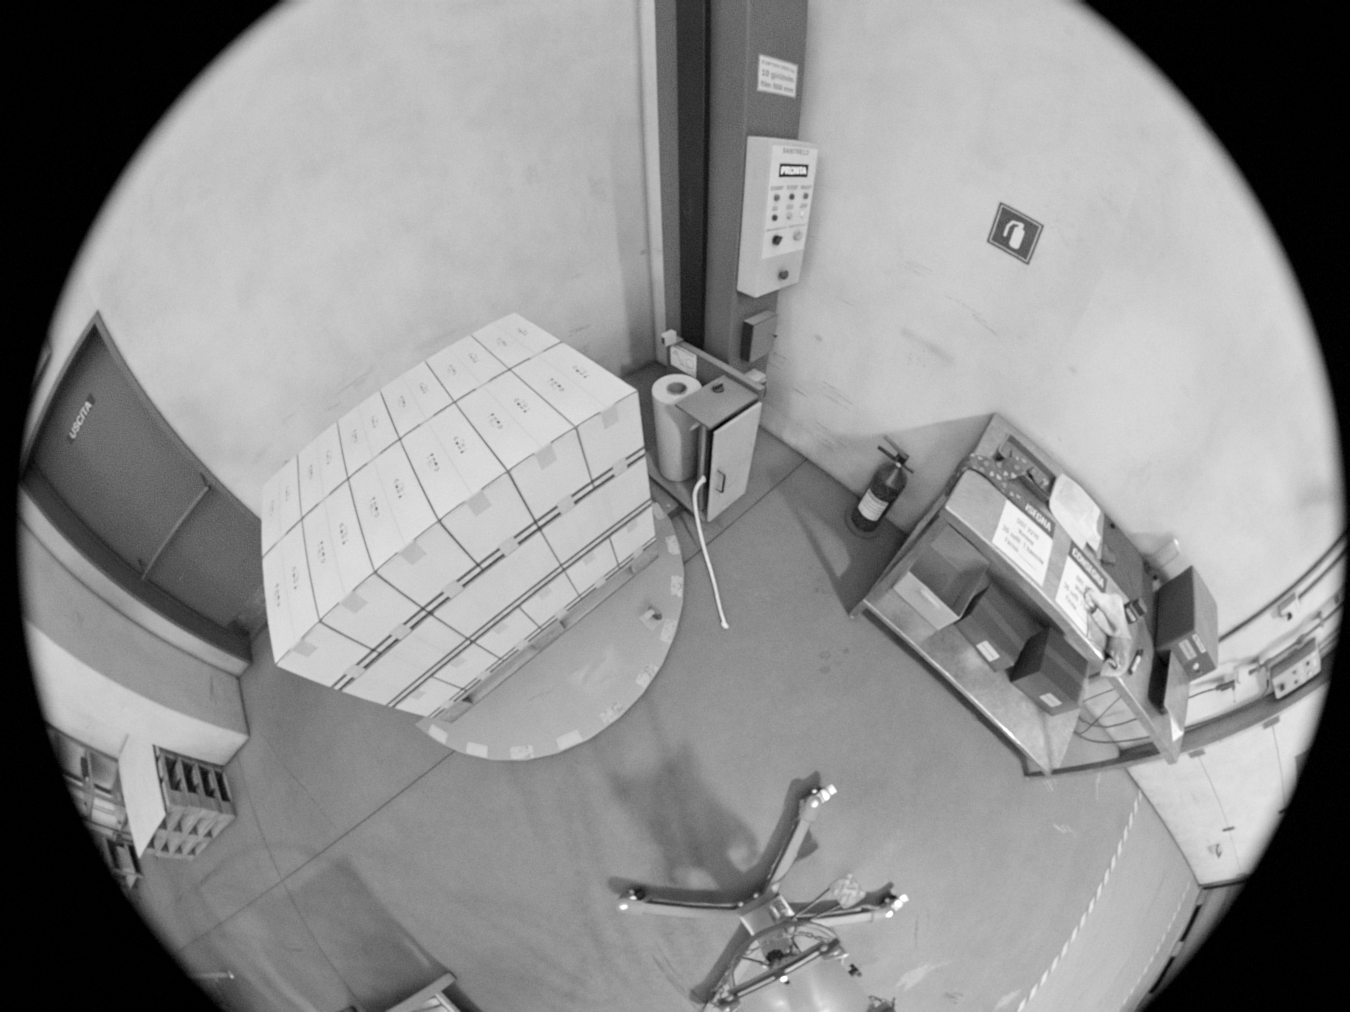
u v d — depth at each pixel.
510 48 0.652
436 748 1.366
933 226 0.905
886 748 1.371
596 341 2.247
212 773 0.890
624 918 1.028
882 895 1.018
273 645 0.603
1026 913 0.766
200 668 1.041
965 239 0.851
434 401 1.024
